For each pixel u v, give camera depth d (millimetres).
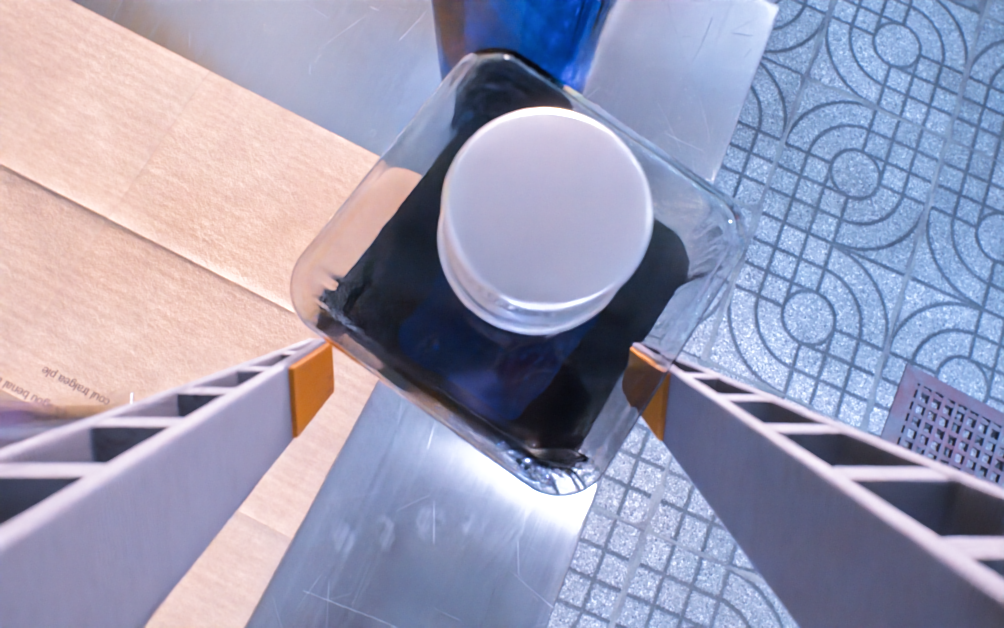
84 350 199
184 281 206
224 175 215
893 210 1125
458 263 54
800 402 1040
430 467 206
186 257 208
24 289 202
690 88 241
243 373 72
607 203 54
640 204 55
